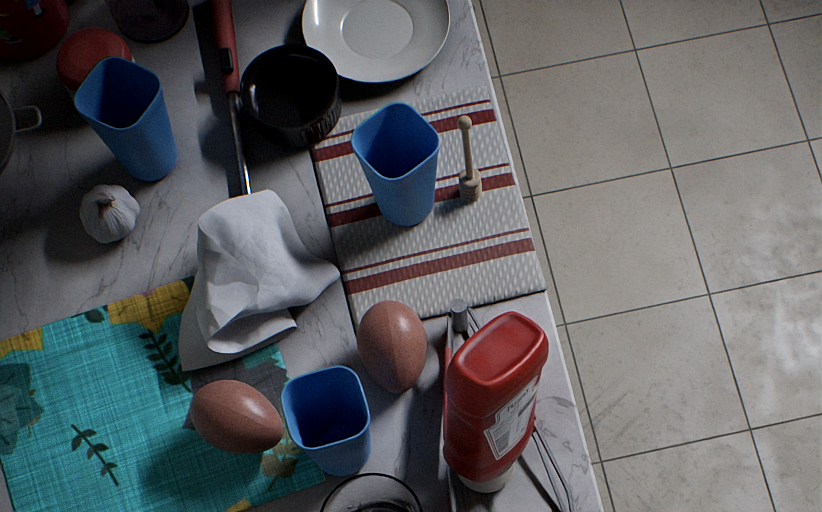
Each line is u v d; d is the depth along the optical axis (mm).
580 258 2035
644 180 2079
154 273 1070
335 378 952
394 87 1127
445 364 1007
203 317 1012
